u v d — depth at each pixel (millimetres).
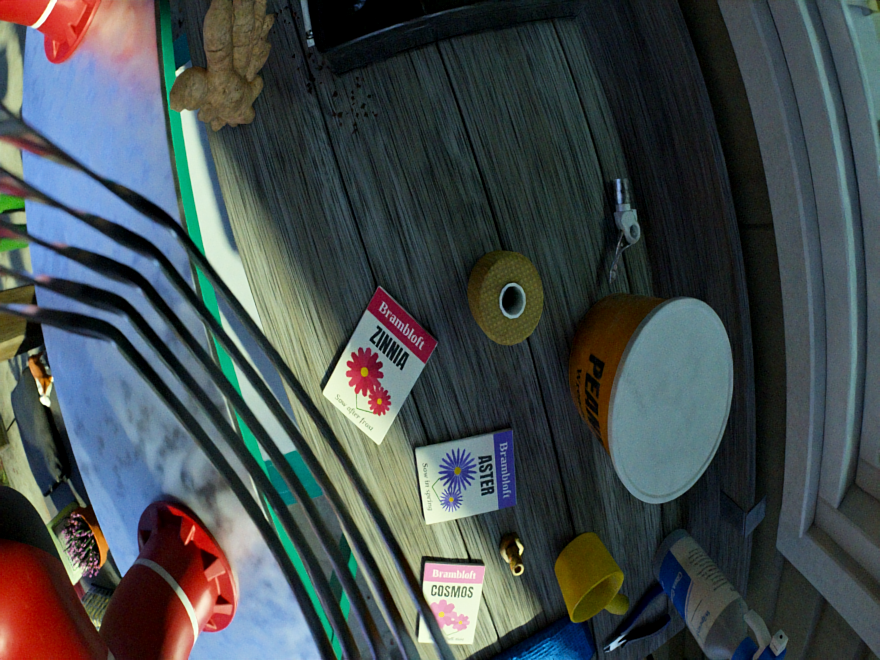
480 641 477
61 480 704
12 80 961
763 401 391
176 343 445
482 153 382
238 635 522
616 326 330
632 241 379
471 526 446
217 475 475
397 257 395
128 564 501
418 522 443
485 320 335
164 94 398
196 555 470
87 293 62
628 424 295
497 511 444
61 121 377
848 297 214
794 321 286
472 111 374
